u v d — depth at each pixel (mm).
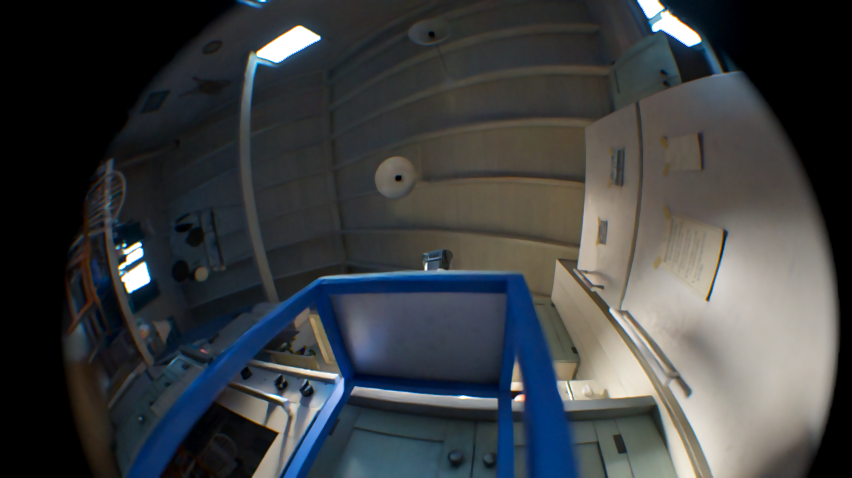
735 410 179
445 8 1033
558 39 935
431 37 861
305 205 3756
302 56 1550
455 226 2866
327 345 1612
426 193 2853
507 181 2071
